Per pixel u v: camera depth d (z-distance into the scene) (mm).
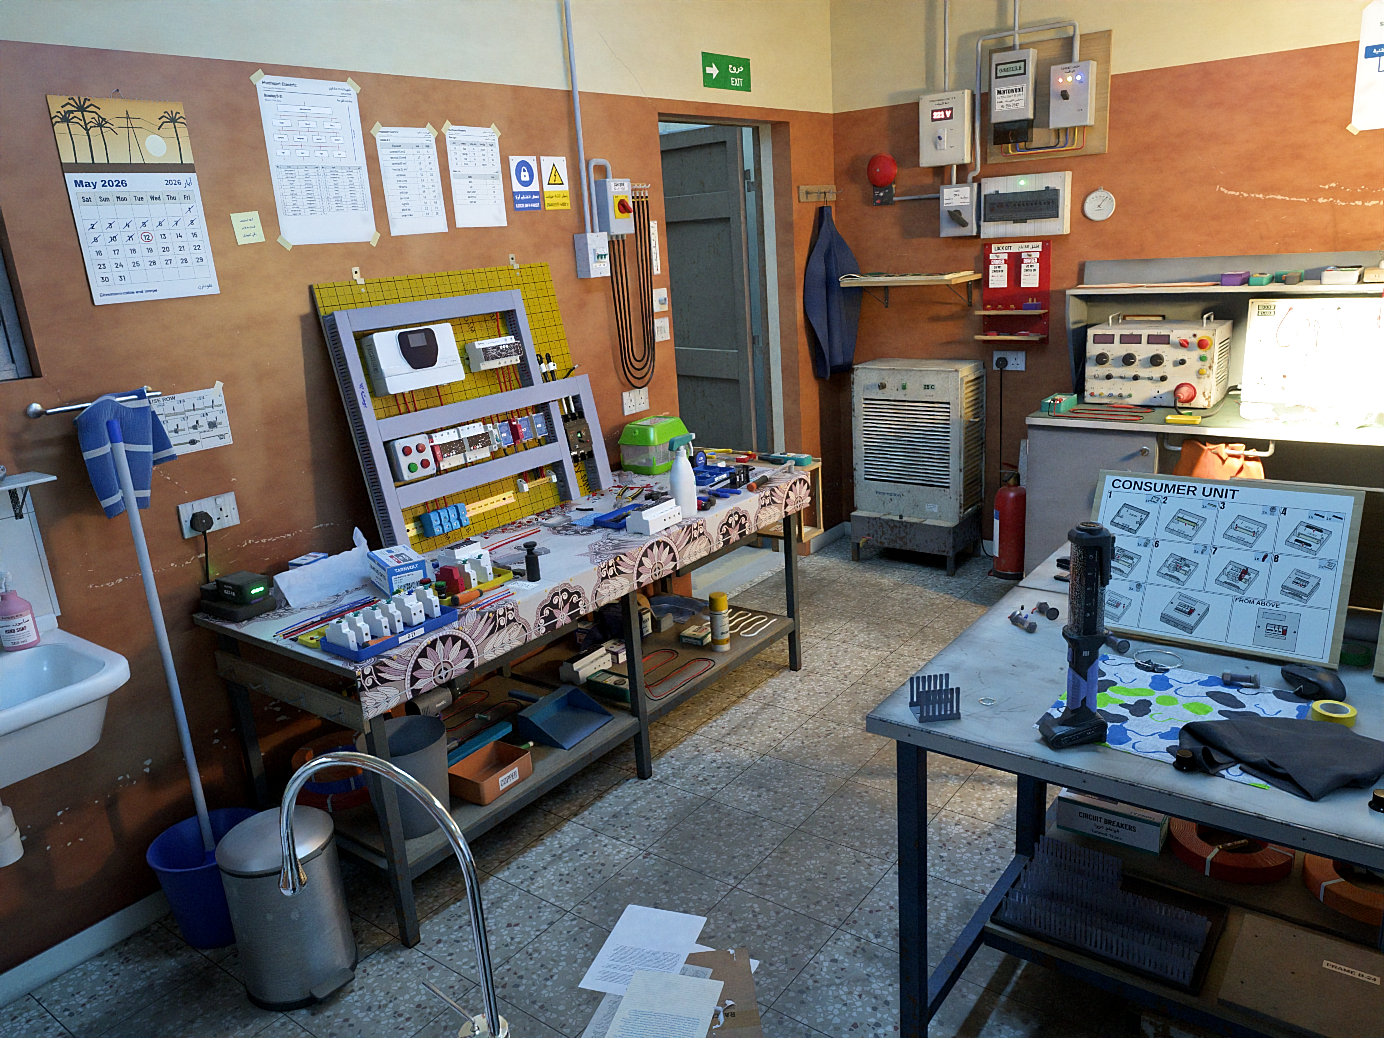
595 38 3497
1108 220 4188
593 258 3526
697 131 4850
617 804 2992
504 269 3271
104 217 2317
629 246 3760
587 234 3489
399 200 2942
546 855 2769
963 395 4470
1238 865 2163
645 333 3890
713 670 3346
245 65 2539
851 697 3557
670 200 5098
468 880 939
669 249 5240
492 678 3393
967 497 4680
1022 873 2170
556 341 3427
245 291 2606
